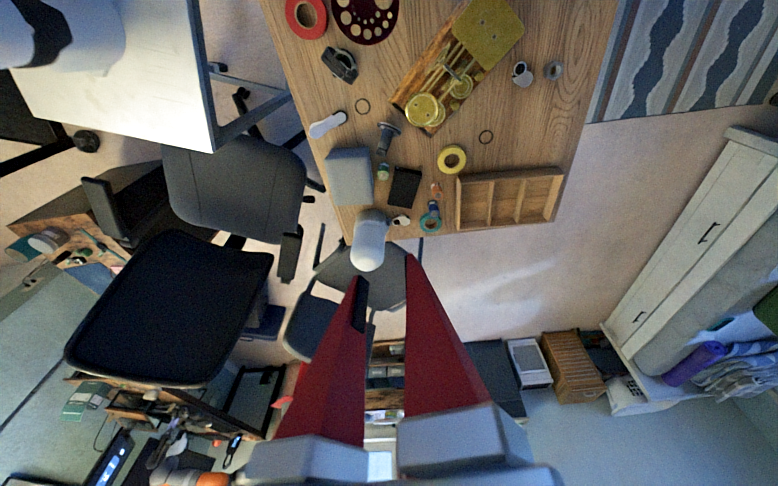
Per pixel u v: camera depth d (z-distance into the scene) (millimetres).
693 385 1998
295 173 919
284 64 469
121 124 510
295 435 85
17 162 925
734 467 1873
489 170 620
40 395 1388
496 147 583
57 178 1387
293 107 1198
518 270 1987
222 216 1033
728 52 1063
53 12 317
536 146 583
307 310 1207
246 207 1014
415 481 64
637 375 2111
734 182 1299
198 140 538
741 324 1549
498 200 669
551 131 561
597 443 2151
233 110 1197
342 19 429
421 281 112
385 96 510
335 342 110
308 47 454
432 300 100
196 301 865
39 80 449
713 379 1800
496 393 2267
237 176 916
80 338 655
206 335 807
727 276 1400
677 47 1055
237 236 1154
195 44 435
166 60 442
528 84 488
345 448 86
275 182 931
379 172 565
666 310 1788
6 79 901
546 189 650
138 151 1307
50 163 1327
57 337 1509
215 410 1920
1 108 966
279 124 1246
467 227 689
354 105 520
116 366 679
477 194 656
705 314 1547
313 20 429
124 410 1464
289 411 94
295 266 902
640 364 2105
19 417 1285
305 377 103
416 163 605
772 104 1186
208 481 1582
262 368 2947
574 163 1414
